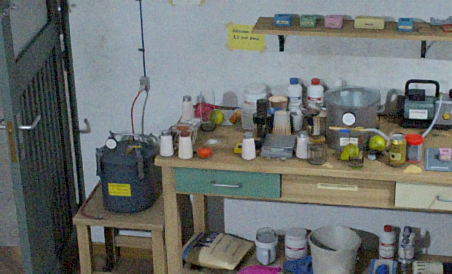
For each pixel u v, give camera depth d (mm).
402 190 3873
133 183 4356
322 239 4472
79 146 4763
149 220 4365
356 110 3952
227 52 4414
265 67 4410
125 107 4627
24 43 4035
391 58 4281
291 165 3935
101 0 4424
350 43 4288
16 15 3922
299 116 4216
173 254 4224
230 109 4486
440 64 4251
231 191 4020
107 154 4361
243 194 4015
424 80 4184
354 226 4661
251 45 4377
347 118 3931
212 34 4392
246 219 4756
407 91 4216
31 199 4105
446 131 4208
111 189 4370
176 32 4420
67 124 4682
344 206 4626
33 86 4156
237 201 4724
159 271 4439
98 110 4661
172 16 4392
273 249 4537
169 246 4211
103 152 4392
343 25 4169
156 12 4398
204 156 3996
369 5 4201
